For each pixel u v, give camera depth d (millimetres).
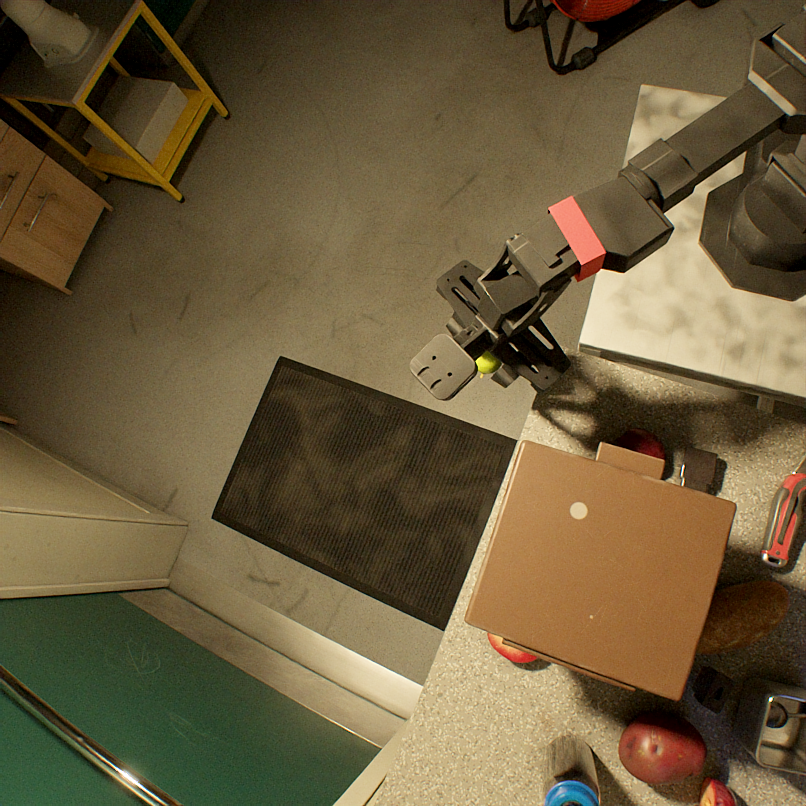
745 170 821
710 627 550
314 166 2002
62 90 1587
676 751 528
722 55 1710
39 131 1937
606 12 1720
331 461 1729
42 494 1435
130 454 1927
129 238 2153
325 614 1635
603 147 1742
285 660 1583
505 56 1911
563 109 1807
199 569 1766
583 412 693
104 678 1075
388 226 1869
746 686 568
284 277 1926
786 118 419
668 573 472
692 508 478
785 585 592
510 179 1797
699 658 599
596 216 435
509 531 514
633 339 819
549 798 488
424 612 1563
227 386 1887
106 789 764
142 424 1941
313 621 1639
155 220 2139
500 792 619
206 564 1764
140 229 2149
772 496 617
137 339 2029
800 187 667
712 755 572
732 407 649
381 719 1438
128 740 910
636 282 836
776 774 549
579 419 692
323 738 1216
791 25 420
